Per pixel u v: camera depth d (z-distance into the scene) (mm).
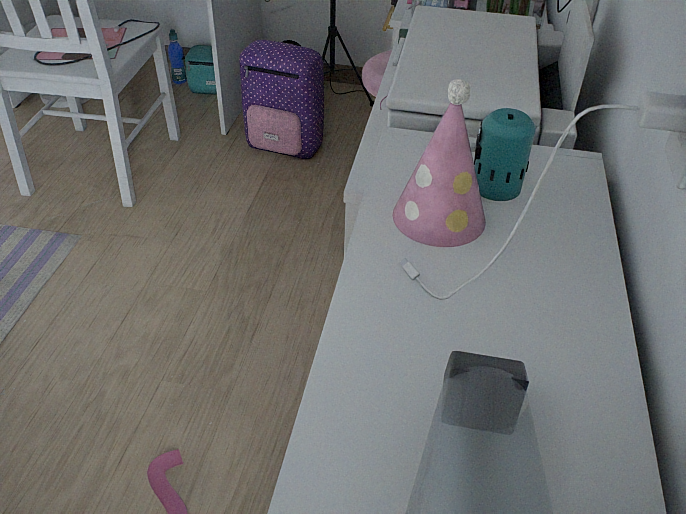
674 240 638
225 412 1669
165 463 1543
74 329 1863
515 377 500
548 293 692
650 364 653
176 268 2066
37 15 1895
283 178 2452
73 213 2258
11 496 1484
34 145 2571
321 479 524
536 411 579
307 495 513
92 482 1515
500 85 992
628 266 774
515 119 767
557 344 639
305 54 2349
